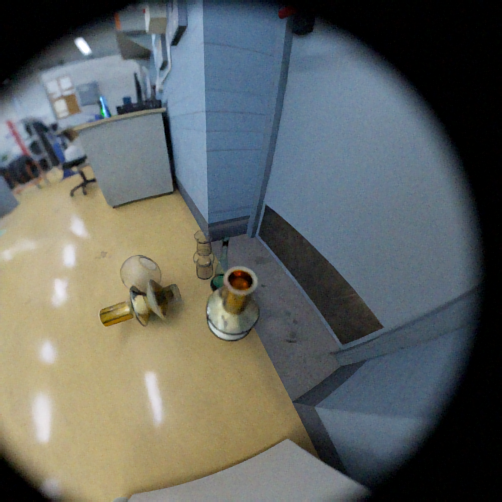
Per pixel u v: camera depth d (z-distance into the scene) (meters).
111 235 1.063
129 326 0.641
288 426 0.391
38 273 0.849
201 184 0.746
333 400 0.294
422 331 0.216
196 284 0.778
